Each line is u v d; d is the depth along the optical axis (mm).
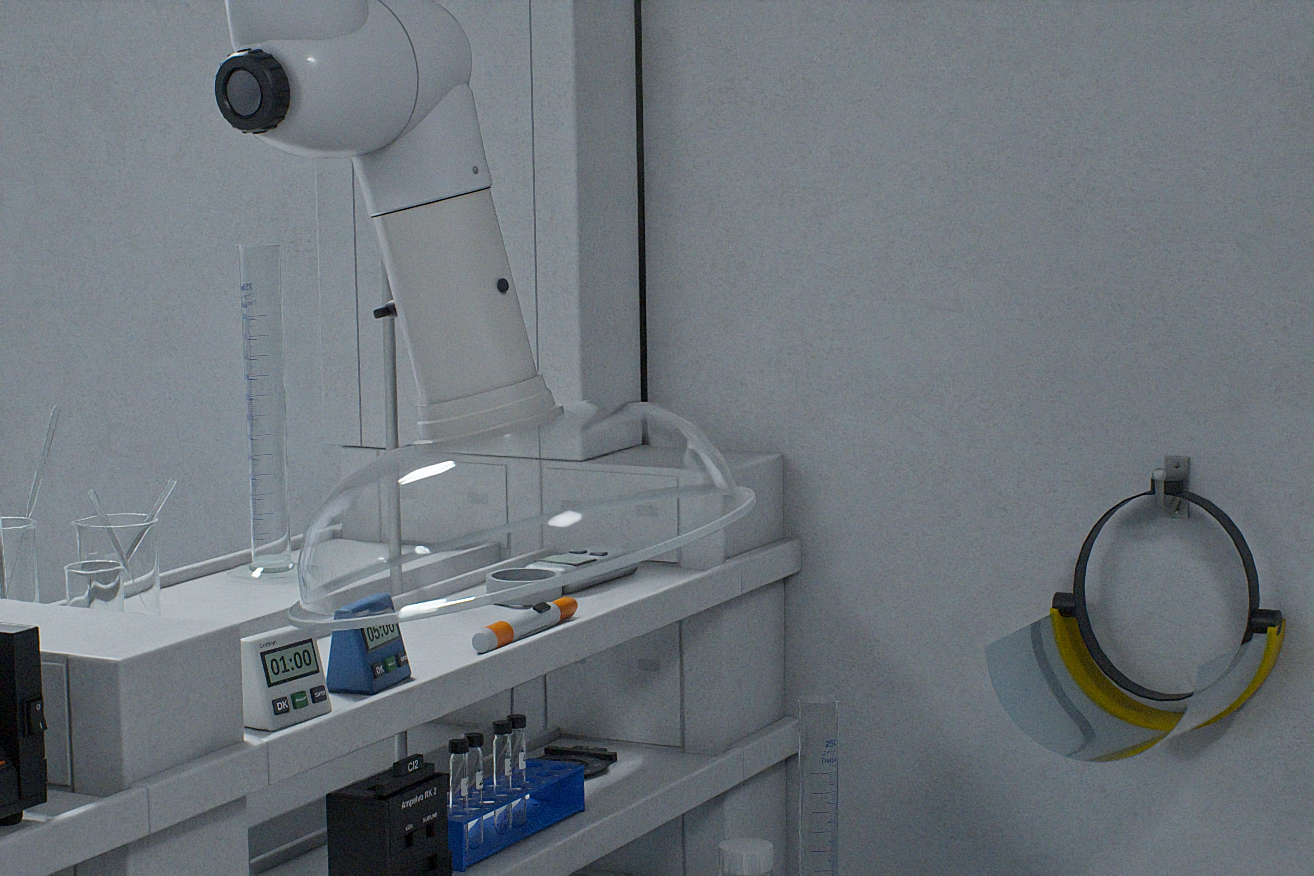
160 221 3207
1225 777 2686
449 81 1846
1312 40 2554
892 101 2758
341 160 2909
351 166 2904
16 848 1815
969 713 2805
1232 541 2652
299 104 1758
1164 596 2691
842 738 2876
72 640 2000
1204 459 2655
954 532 2787
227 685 2042
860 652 2854
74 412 3304
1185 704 2695
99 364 3277
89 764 1957
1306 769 2647
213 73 3145
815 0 2784
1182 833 2714
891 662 2839
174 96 3175
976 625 2789
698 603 2667
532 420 1864
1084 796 2758
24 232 3305
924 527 2802
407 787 2317
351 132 1787
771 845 2609
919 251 2766
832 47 2781
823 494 2850
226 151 3150
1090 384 2699
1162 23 2619
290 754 2082
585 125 2789
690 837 2815
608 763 2759
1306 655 2632
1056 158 2686
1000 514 2761
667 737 2813
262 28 1761
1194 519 2667
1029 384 2729
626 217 2874
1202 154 2617
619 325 2873
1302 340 2595
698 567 2770
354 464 2952
